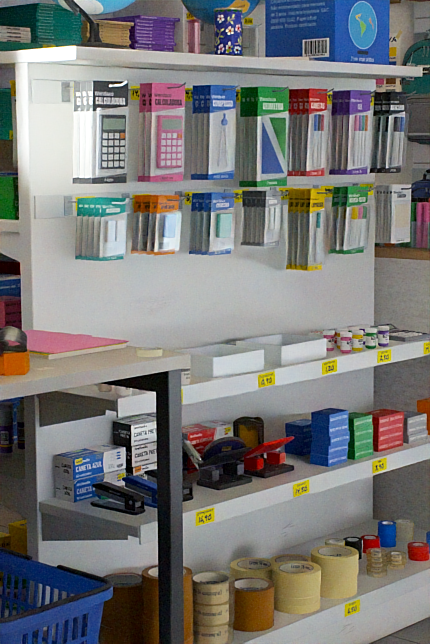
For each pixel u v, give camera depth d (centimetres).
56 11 497.2
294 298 359.5
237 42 320.0
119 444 313.6
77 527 294.0
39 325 297.2
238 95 336.6
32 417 299.1
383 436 346.8
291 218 344.1
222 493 306.2
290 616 312.7
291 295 358.6
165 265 323.8
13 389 231.3
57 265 299.5
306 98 336.0
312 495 371.7
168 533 264.1
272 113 324.1
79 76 299.8
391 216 361.6
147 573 285.7
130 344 317.5
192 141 313.9
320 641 319.3
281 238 353.8
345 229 350.9
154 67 312.0
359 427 338.3
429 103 555.0
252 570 322.7
